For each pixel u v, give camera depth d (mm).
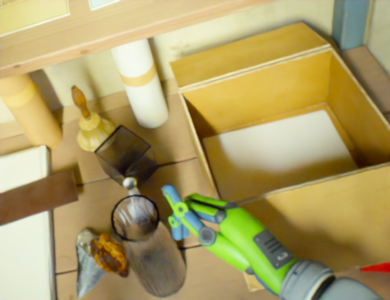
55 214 909
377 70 891
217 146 884
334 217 618
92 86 1048
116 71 1019
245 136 879
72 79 1028
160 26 535
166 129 956
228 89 825
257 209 646
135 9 558
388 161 693
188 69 866
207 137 904
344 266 595
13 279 817
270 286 513
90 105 1063
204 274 752
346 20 892
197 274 755
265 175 818
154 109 928
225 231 547
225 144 882
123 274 778
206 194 838
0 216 901
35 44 575
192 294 738
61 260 844
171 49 982
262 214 642
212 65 849
